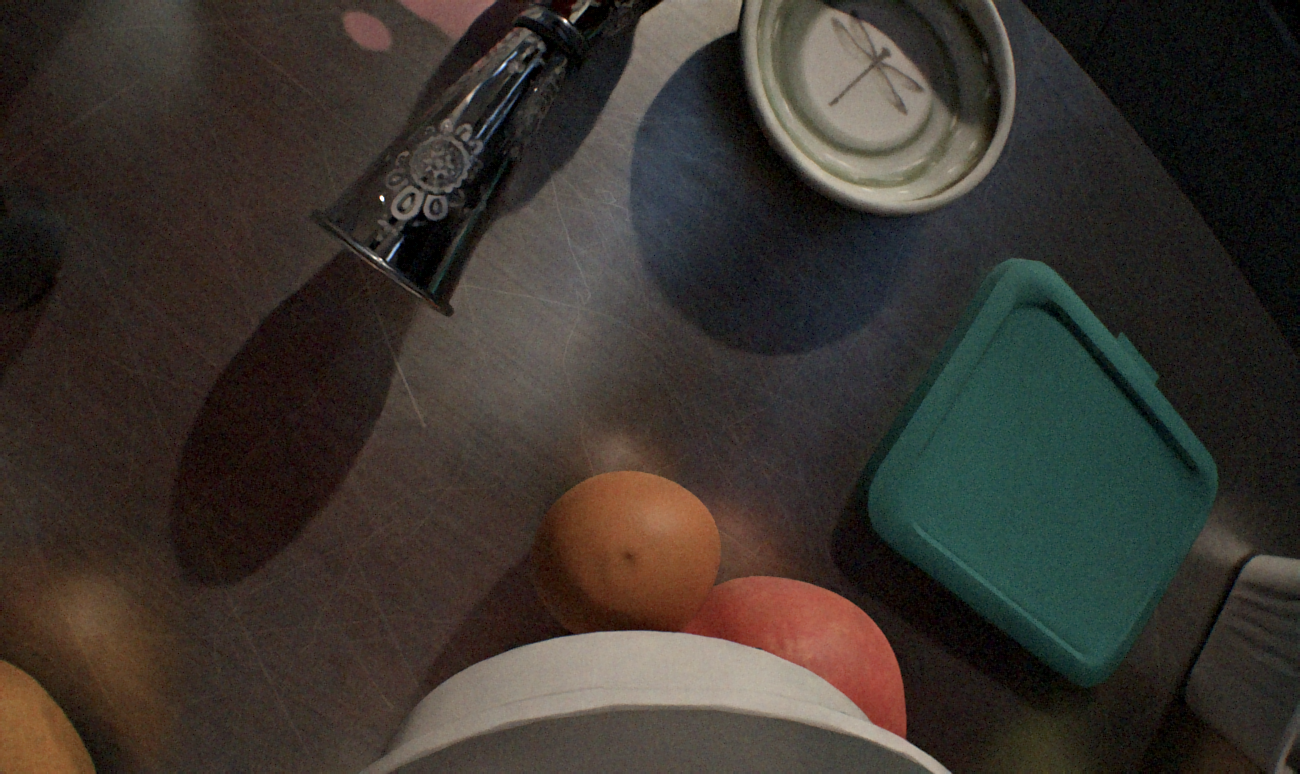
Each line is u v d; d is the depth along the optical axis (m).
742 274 0.252
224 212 0.216
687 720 0.058
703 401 0.254
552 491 0.246
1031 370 0.272
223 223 0.216
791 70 0.239
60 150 0.201
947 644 0.285
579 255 0.240
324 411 0.229
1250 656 0.293
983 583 0.275
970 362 0.263
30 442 0.208
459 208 0.195
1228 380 0.308
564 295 0.241
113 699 0.220
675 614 0.207
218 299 0.218
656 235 0.245
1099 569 0.291
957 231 0.268
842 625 0.208
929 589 0.281
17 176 0.199
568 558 0.204
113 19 0.200
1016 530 0.278
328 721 0.237
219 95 0.211
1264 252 1.522
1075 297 0.273
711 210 0.248
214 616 0.226
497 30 0.227
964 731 0.293
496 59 0.198
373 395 0.231
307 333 0.225
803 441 0.263
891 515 0.263
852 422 0.266
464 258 0.203
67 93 0.200
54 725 0.189
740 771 0.051
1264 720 0.271
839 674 0.197
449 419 0.237
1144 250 0.289
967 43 0.247
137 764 0.224
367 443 0.232
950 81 0.251
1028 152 0.272
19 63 0.195
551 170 0.236
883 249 0.262
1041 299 0.269
